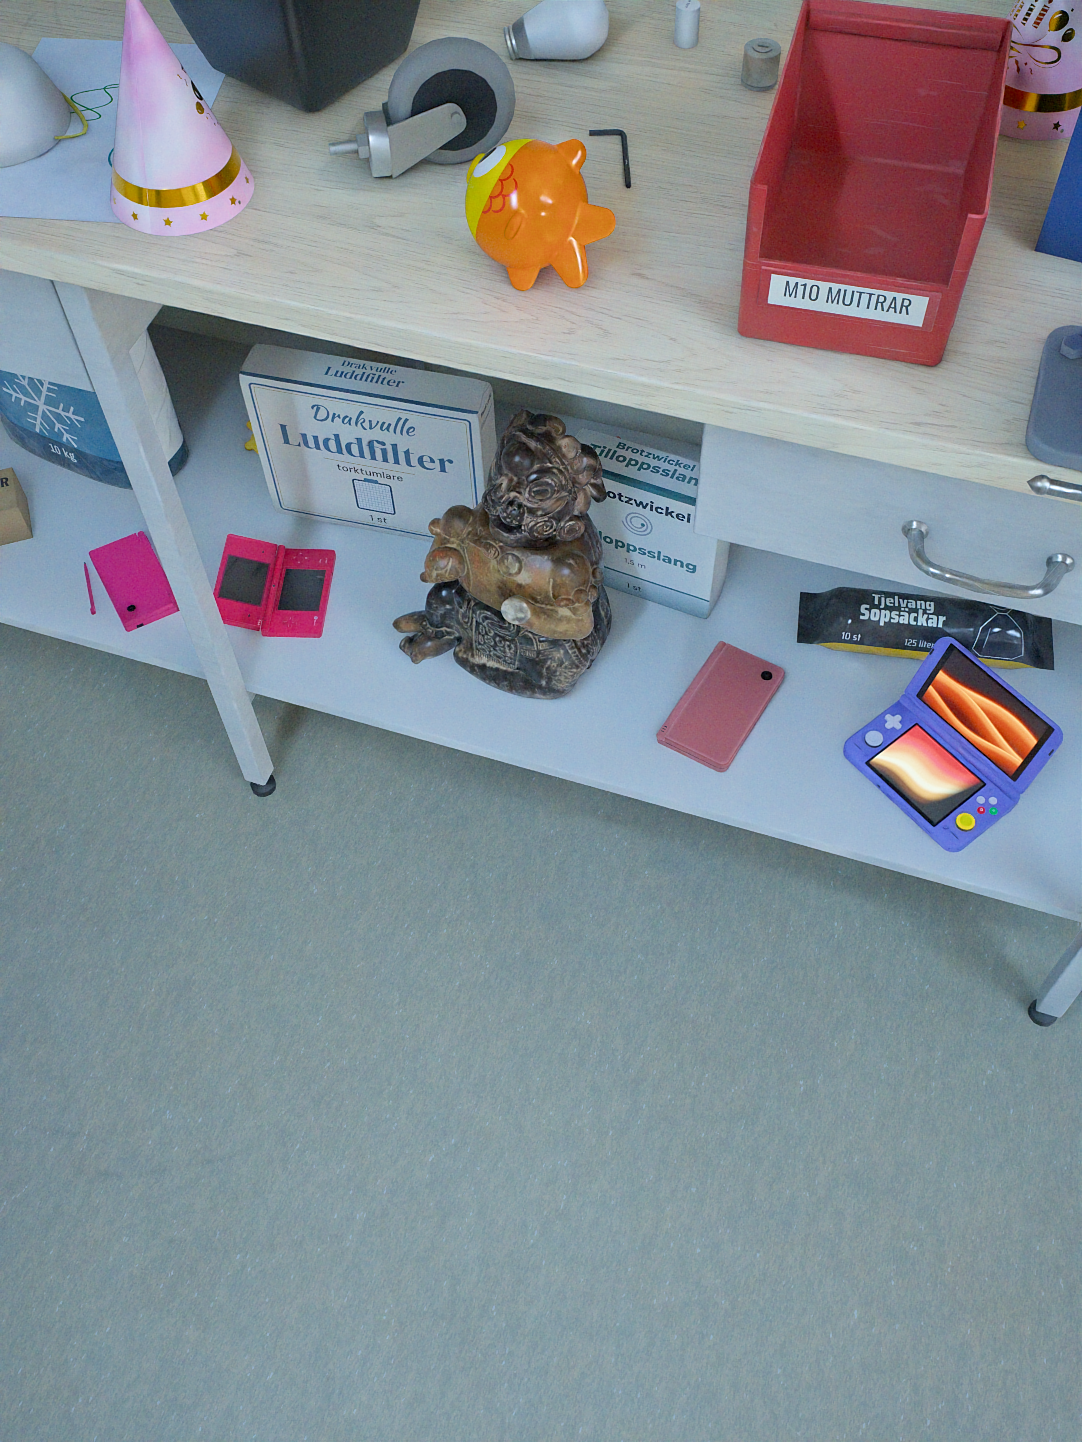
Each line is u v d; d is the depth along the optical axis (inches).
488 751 62.92
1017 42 42.24
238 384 76.89
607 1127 61.71
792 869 68.81
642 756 62.50
